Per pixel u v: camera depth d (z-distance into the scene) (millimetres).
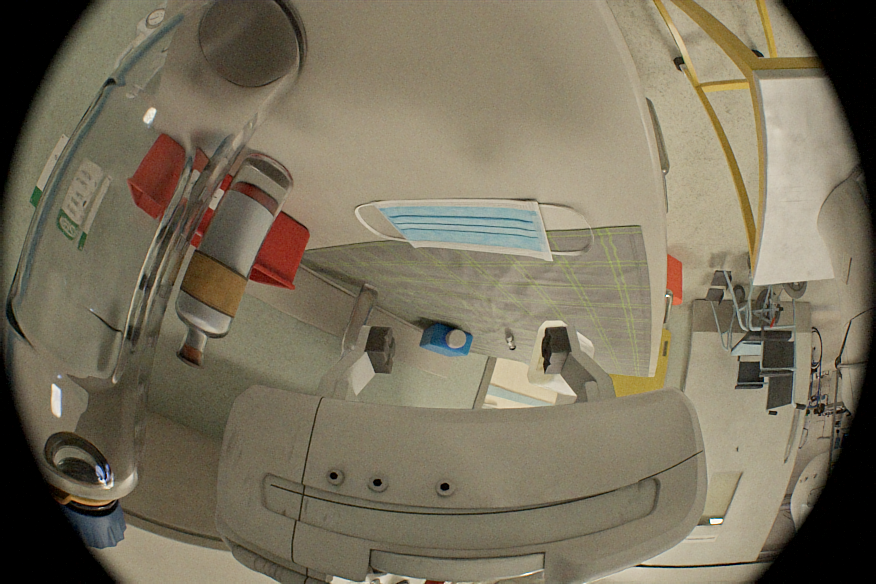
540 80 98
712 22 104
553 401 6875
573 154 129
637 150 107
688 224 1191
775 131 93
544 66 91
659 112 764
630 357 425
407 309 582
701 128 692
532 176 155
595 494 72
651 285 207
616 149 113
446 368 875
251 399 107
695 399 1467
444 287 381
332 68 118
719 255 1231
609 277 222
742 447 937
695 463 62
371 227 285
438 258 303
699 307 1725
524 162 147
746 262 1108
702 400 1418
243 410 102
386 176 199
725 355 1410
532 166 148
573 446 87
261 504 72
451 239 254
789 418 646
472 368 1008
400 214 243
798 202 117
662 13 314
